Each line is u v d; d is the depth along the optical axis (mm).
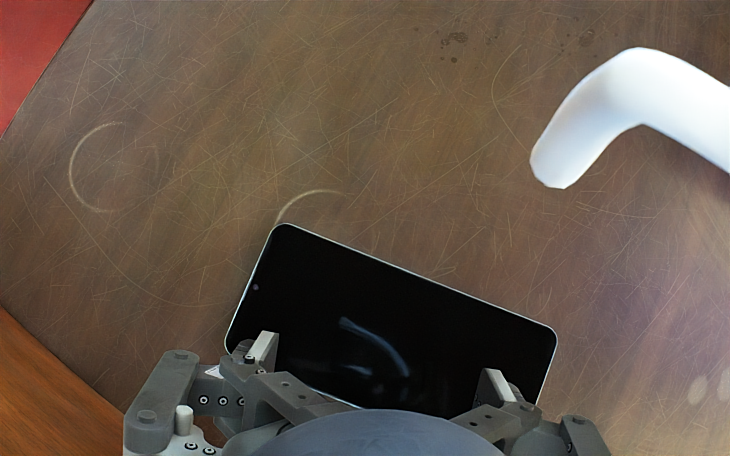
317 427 112
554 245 329
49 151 317
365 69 344
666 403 314
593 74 51
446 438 107
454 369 300
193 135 326
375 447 100
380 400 294
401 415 114
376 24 352
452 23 356
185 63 336
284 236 308
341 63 343
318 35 347
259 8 348
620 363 317
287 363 295
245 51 341
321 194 325
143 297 304
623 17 371
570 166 63
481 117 343
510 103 347
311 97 337
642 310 325
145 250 310
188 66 336
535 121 346
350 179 328
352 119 336
